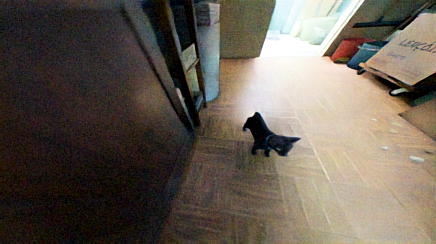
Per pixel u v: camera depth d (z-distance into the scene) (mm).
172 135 441
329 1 2041
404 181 500
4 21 99
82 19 147
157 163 363
